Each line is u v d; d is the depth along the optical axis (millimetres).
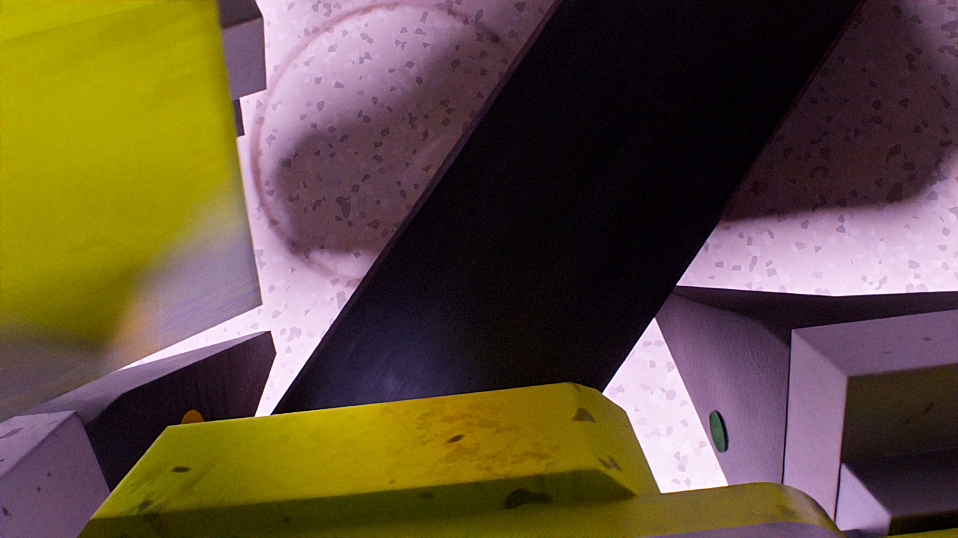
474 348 112
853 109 152
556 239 112
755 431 81
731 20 112
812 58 109
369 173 166
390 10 170
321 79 170
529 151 114
